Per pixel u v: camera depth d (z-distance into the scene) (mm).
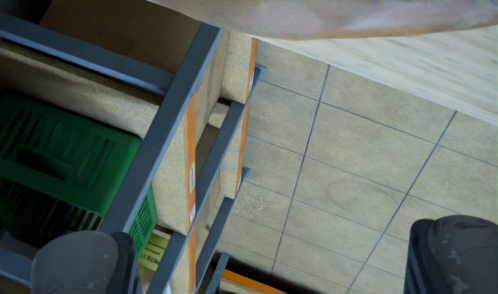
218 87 1912
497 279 94
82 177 1414
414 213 2442
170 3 238
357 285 3169
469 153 2034
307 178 2512
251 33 236
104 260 99
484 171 2081
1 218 1676
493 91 300
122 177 1423
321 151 2326
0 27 1345
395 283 3000
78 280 96
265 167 2557
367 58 313
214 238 2504
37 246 1764
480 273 94
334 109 2101
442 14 214
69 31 1550
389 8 214
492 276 94
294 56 1960
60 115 1470
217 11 228
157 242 1921
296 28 229
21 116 1468
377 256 2840
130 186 1220
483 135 1940
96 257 99
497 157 2000
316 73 1988
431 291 96
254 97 2204
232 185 2470
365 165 2298
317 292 3425
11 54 1369
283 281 3466
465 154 2046
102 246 101
